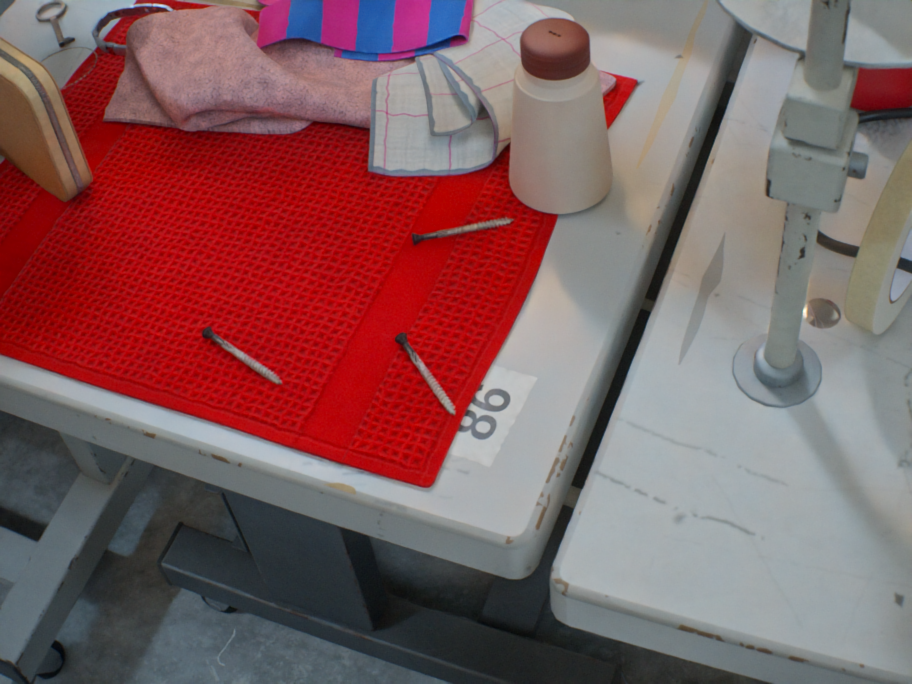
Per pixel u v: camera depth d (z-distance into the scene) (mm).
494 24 826
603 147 726
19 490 1579
